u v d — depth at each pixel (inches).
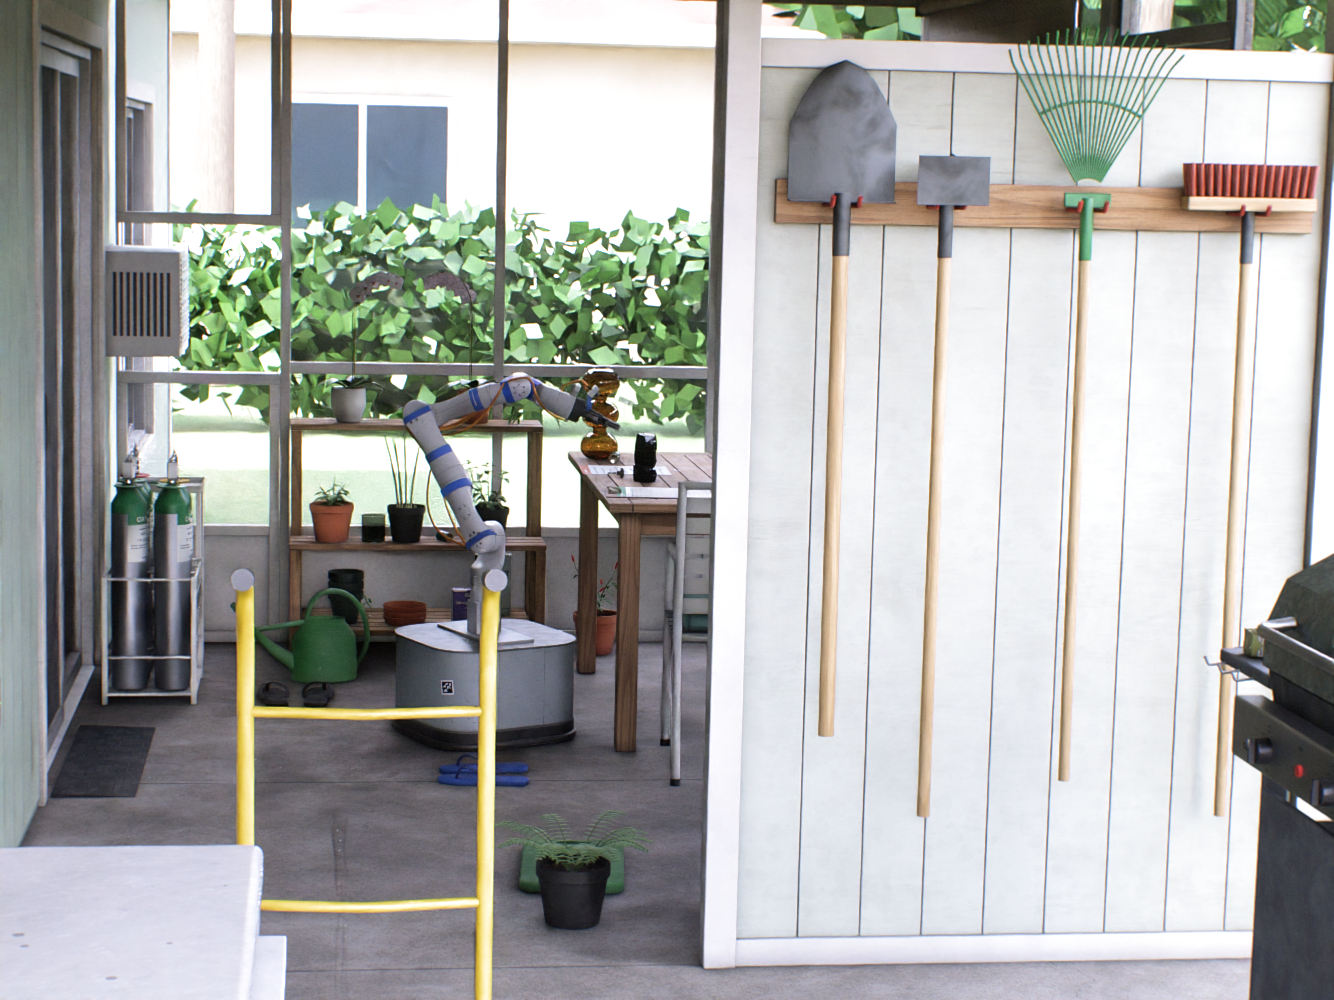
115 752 291.30
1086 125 211.99
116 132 347.65
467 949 223.29
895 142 210.68
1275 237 218.08
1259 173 214.17
